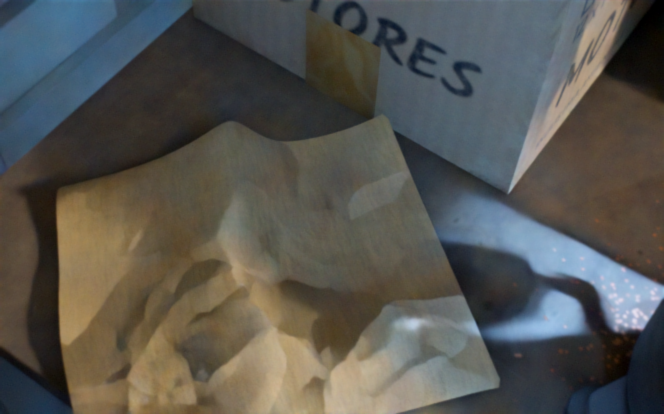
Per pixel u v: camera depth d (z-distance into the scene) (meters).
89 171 0.514
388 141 0.524
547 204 0.513
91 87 0.684
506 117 0.473
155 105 0.542
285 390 0.423
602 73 0.569
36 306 0.467
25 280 0.475
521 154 0.489
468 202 0.512
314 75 0.545
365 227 0.496
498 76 0.456
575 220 0.508
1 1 0.563
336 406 0.432
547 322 0.473
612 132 0.543
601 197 0.517
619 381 0.437
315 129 0.536
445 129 0.509
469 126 0.495
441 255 0.489
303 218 0.496
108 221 0.483
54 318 0.464
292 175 0.511
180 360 0.432
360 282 0.479
